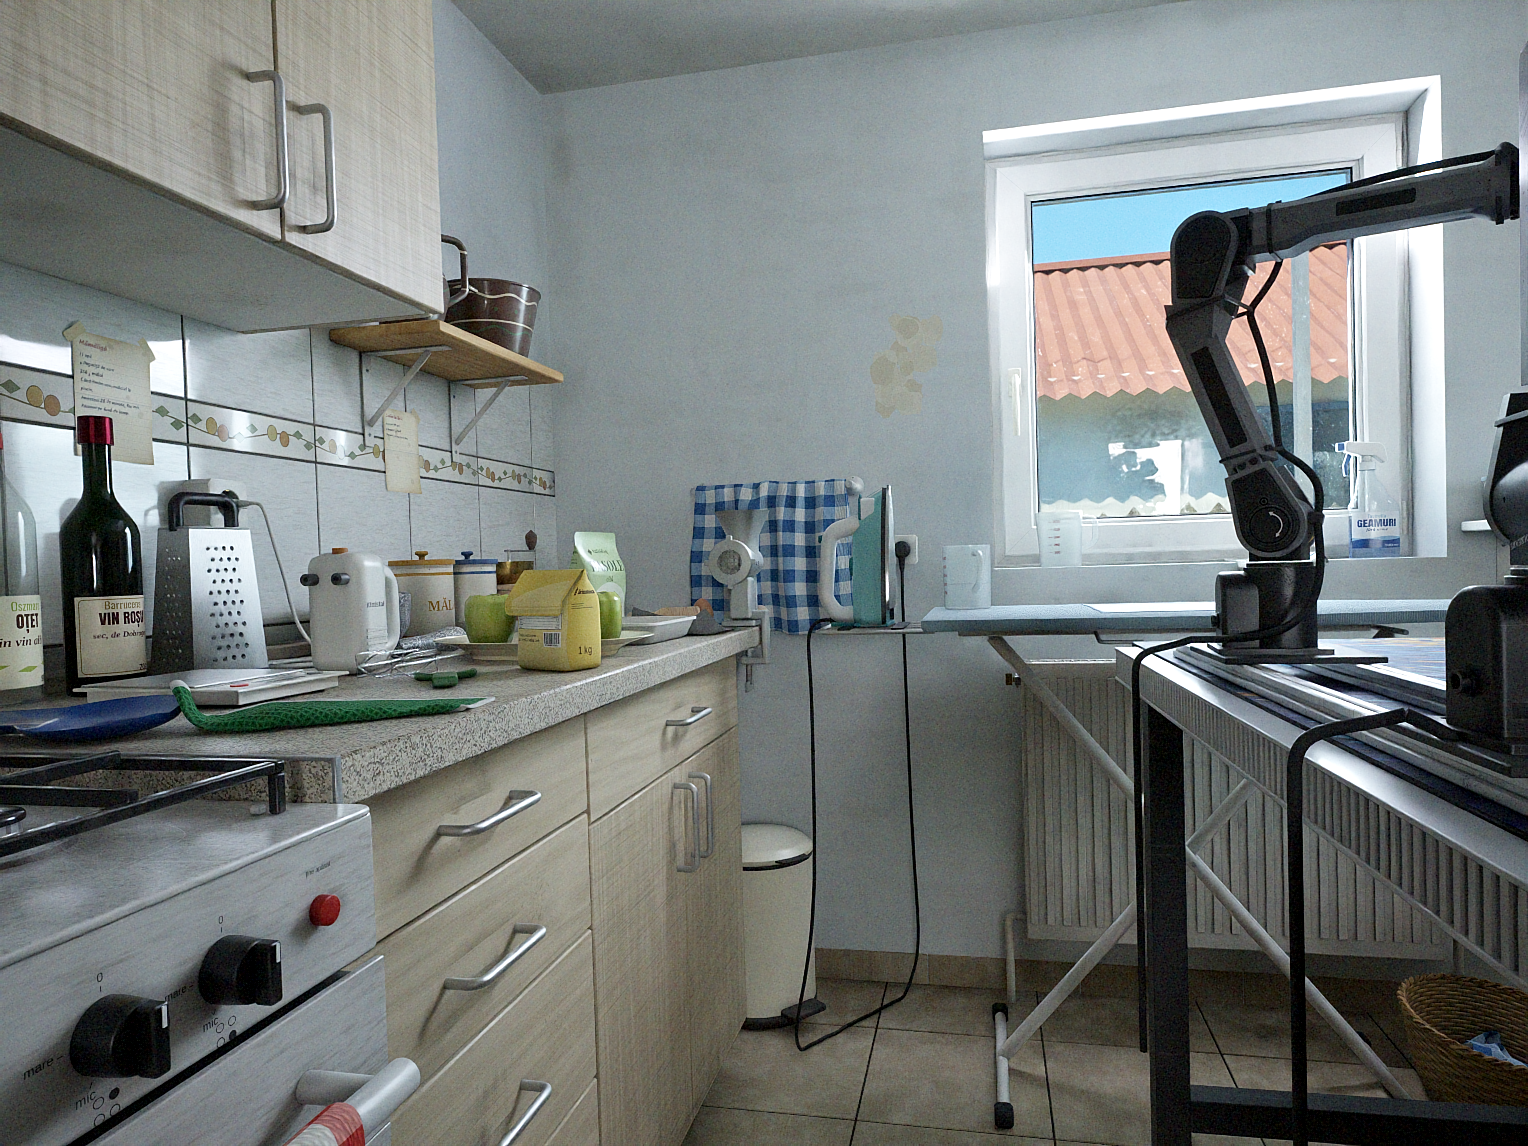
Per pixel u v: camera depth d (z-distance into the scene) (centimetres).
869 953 222.6
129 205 89.1
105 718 78.8
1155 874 131.6
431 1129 81.1
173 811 62.1
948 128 213.7
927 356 216.1
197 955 48.5
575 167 232.9
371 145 115.5
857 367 219.6
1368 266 209.0
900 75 215.6
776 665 225.8
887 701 220.4
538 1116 100.1
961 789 217.4
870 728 221.5
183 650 113.8
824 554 185.8
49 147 77.2
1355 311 211.3
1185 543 218.6
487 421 204.7
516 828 97.0
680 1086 145.3
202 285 113.9
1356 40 195.8
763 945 200.5
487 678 108.8
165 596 115.1
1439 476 197.4
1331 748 61.9
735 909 179.0
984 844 216.7
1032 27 209.2
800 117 220.7
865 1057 188.6
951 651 217.0
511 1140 87.1
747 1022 200.8
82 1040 41.5
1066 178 221.8
